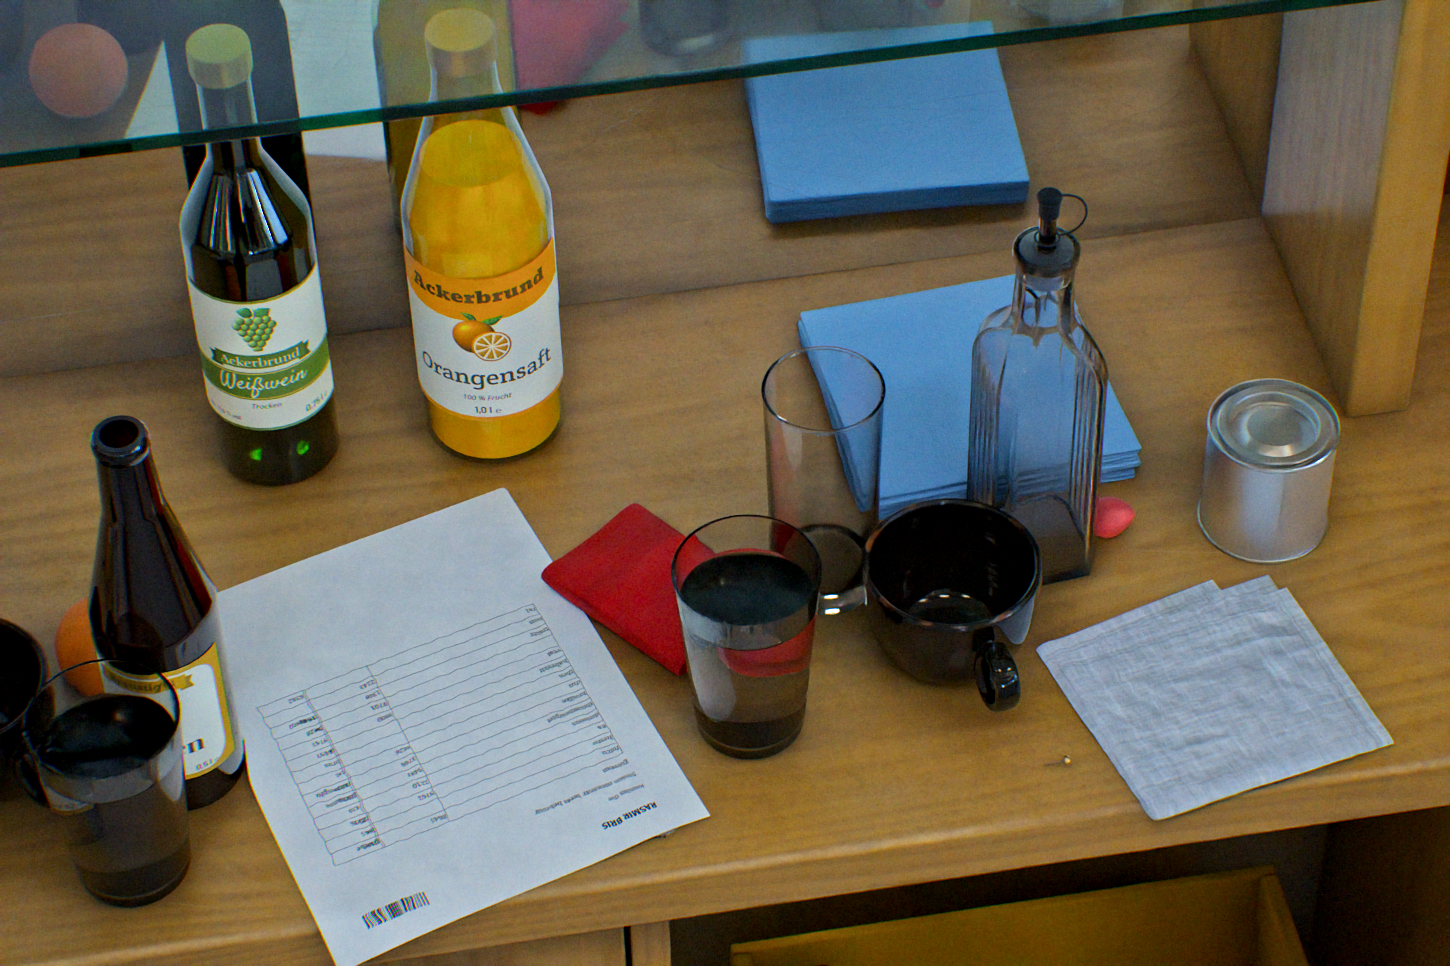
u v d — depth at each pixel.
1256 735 1.931
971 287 2.166
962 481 2.050
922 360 2.121
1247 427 2.000
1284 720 1.938
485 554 2.040
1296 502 1.993
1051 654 1.975
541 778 1.922
